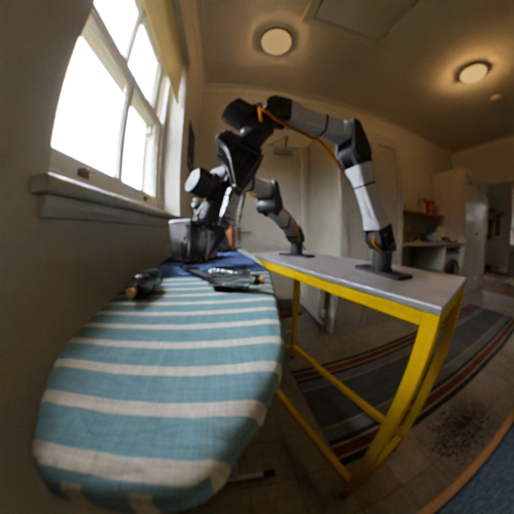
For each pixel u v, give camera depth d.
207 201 0.481
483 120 1.279
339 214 1.452
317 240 1.866
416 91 1.298
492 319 1.206
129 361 0.118
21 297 0.138
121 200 0.358
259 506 0.345
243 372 0.119
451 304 0.282
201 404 0.088
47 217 0.183
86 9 0.123
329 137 0.425
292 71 1.393
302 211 1.981
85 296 0.271
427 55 0.828
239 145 0.320
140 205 0.461
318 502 0.341
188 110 1.100
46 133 0.157
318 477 0.438
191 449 0.059
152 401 0.085
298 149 1.896
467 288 2.035
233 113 0.344
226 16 0.786
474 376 0.685
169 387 0.099
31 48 0.084
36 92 0.119
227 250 0.985
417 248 2.255
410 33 0.697
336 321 1.556
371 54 1.016
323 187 1.667
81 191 0.224
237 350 0.146
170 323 0.190
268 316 0.213
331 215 1.573
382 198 1.502
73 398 0.070
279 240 1.986
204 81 1.492
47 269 0.187
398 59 0.981
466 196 1.781
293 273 0.658
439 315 0.228
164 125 0.933
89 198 0.250
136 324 0.180
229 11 0.746
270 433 0.676
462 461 0.303
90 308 0.281
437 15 0.479
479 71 0.695
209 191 0.443
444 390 0.686
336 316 1.548
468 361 0.825
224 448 0.063
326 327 1.683
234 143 0.321
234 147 0.327
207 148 1.730
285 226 0.791
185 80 0.933
